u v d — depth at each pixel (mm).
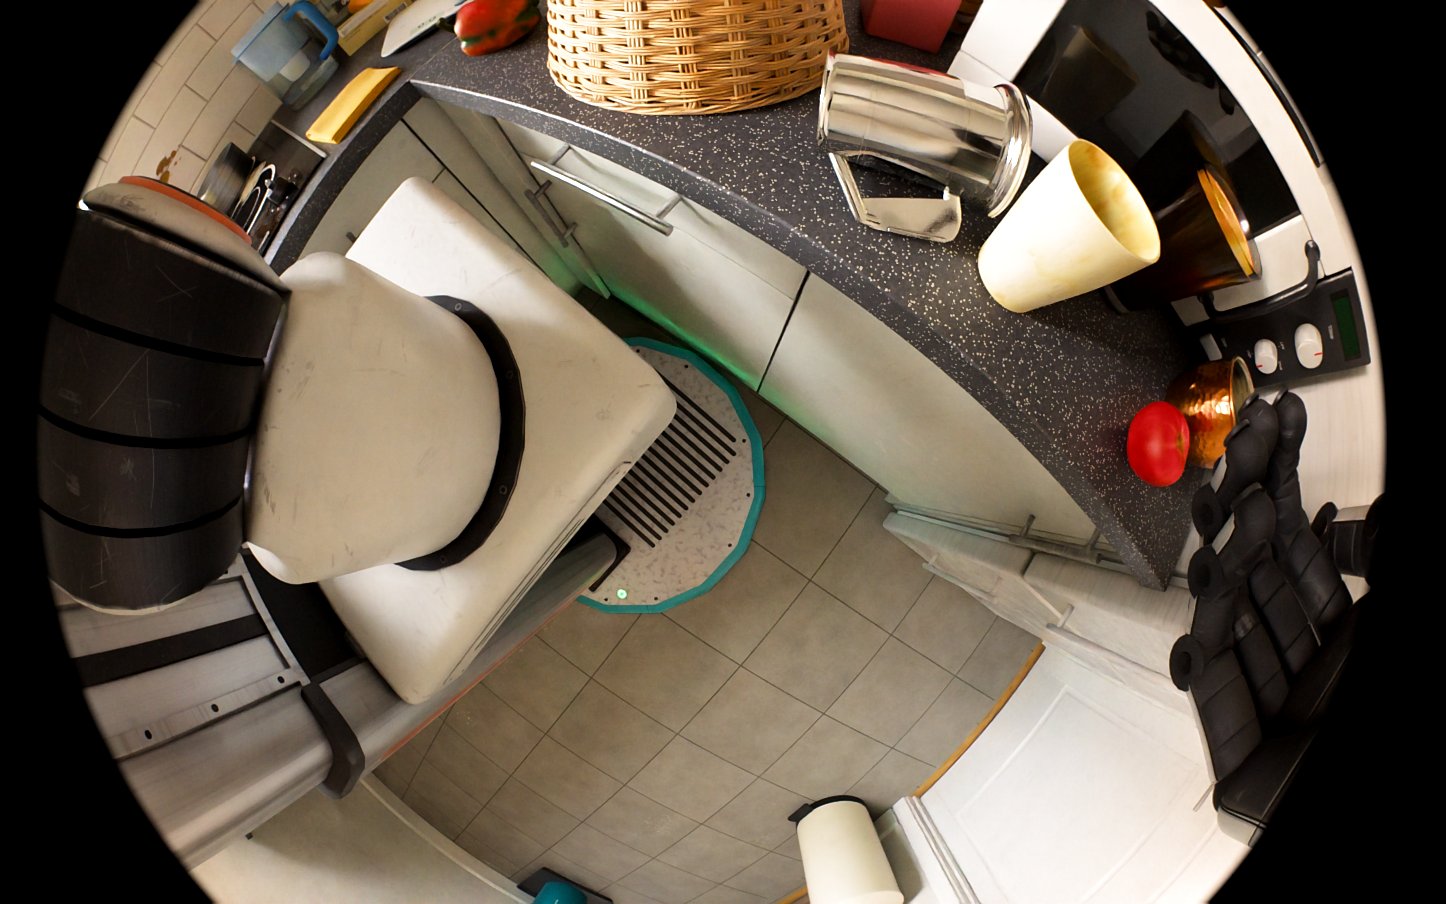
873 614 1099
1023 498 422
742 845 1059
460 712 1125
